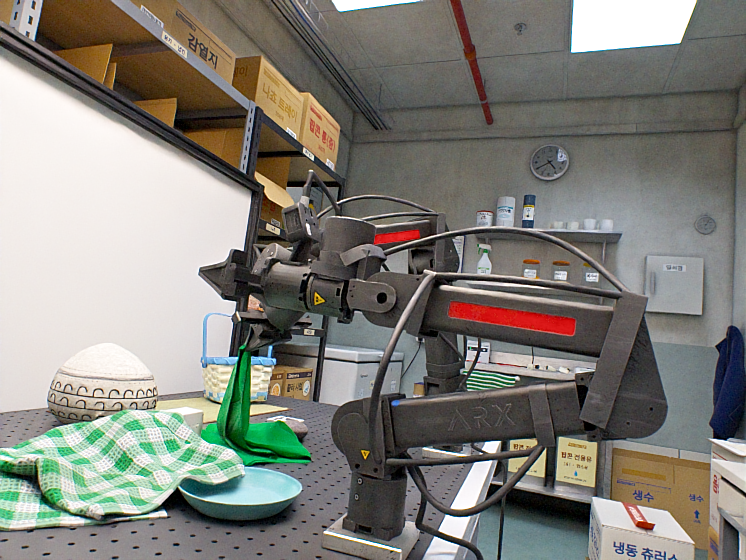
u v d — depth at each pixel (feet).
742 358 8.924
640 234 10.540
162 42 5.198
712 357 9.785
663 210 10.460
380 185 12.737
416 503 2.272
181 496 2.030
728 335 9.128
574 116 11.359
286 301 1.984
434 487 2.556
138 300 4.135
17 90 3.083
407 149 12.632
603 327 1.527
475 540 4.355
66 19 5.034
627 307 1.438
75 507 1.727
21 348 3.219
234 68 7.085
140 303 4.158
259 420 3.809
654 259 10.151
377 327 12.202
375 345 12.152
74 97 3.454
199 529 1.734
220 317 5.224
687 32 8.717
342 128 12.455
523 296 1.638
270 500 2.056
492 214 11.038
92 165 3.628
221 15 8.127
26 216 3.191
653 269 10.131
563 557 7.909
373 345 12.169
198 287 4.853
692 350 9.915
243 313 2.653
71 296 3.538
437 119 12.477
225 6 8.071
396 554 1.617
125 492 1.861
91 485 1.950
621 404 1.432
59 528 1.622
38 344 3.328
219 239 5.116
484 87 10.963
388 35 9.788
